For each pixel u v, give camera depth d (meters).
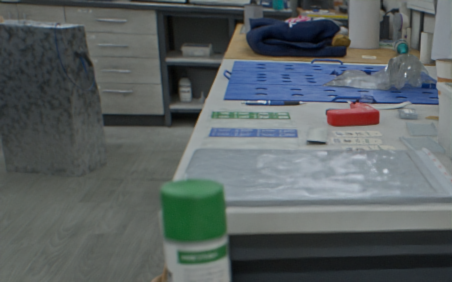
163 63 5.120
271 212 0.830
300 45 2.330
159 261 2.900
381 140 1.222
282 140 1.176
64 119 3.841
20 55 3.728
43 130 3.874
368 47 2.766
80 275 2.727
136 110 5.192
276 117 1.353
